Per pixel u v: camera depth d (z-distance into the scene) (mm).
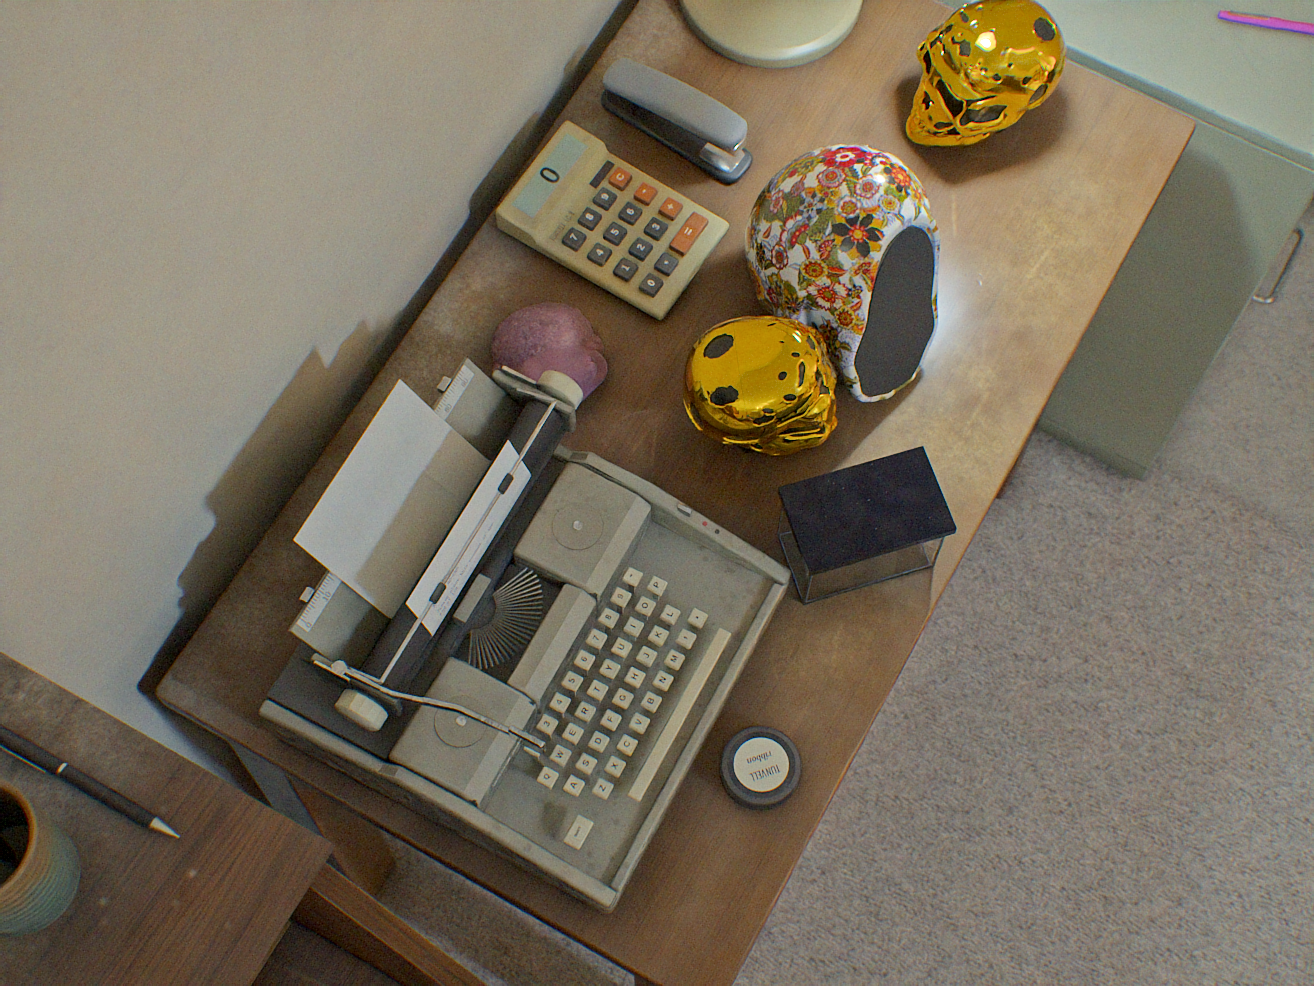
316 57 1308
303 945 1423
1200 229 1937
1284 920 2200
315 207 1418
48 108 1054
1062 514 2394
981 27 1618
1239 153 1813
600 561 1492
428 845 1479
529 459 1501
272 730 1486
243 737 1510
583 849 1450
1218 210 1898
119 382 1273
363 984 1413
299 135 1340
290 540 1577
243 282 1369
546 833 1454
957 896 2203
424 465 1488
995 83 1625
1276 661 2323
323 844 1163
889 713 2288
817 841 2225
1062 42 1646
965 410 1635
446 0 1456
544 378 1526
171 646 1565
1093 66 1816
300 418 1583
